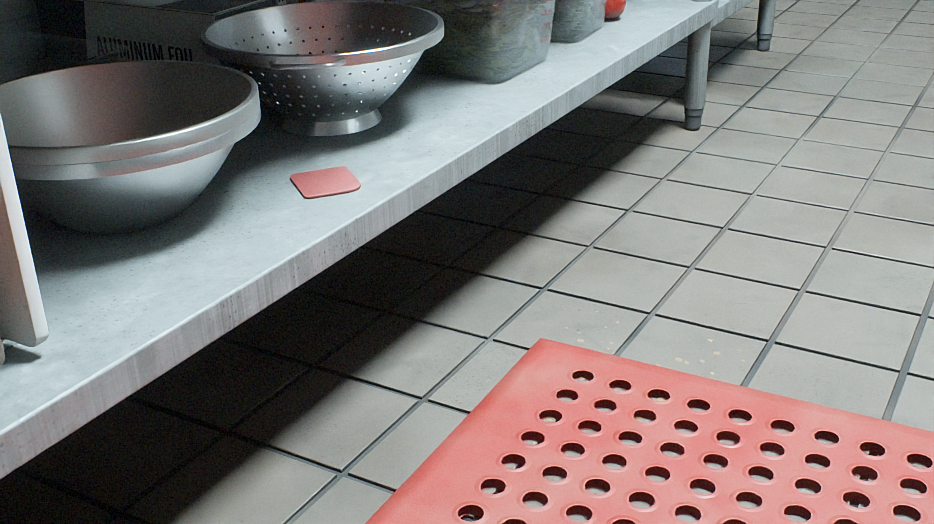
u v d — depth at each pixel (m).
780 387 1.210
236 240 1.003
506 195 1.761
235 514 1.025
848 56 2.523
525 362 1.250
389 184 1.127
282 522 1.013
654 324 1.352
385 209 1.092
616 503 1.010
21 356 0.812
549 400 1.175
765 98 2.227
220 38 1.304
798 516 1.004
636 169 1.860
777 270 1.484
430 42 1.230
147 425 1.167
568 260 1.528
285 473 1.083
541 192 1.772
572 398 1.198
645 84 2.342
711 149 1.945
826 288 1.431
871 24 2.817
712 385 1.196
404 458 1.102
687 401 1.167
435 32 1.241
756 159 1.893
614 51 1.617
